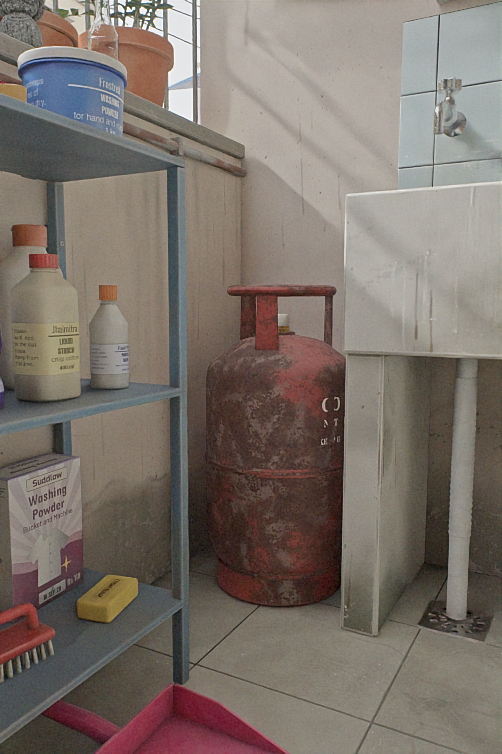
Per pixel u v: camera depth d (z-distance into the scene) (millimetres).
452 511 1144
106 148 789
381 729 880
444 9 1307
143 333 1263
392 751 837
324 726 886
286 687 975
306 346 1215
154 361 1301
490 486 1361
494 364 1331
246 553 1209
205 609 1221
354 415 1092
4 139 748
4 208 948
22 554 896
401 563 1247
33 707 708
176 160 881
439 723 894
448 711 920
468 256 957
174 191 891
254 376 1166
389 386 1094
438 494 1416
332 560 1238
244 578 1245
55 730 876
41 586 934
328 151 1456
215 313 1503
